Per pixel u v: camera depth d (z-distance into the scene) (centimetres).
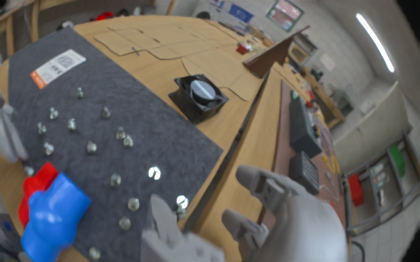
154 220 7.1
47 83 14.7
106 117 17.4
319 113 91.1
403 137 54.6
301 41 244.7
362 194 113.0
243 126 171.0
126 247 11.0
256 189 13.0
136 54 29.7
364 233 72.3
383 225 47.0
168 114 23.3
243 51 64.4
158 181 16.8
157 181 16.8
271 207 9.4
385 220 47.9
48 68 15.9
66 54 19.6
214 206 18.5
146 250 5.3
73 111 15.7
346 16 112.5
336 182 40.5
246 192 22.0
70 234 6.8
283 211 6.4
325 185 34.0
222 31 86.0
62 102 15.3
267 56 49.7
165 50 35.4
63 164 12.0
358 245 58.4
